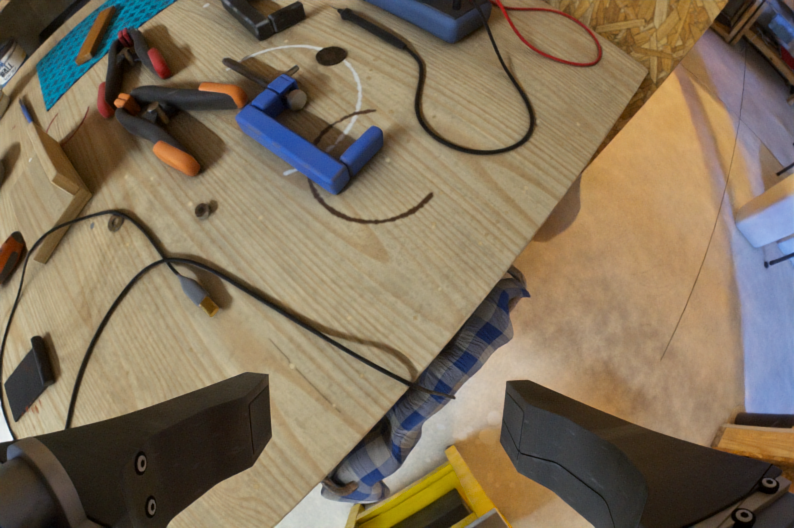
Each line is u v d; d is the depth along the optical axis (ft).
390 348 0.704
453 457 2.597
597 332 3.322
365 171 0.831
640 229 3.717
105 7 1.148
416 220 0.794
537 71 0.971
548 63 0.988
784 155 4.469
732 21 5.688
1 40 1.834
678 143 4.212
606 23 1.062
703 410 3.036
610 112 0.935
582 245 3.620
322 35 0.995
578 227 3.687
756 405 3.017
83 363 0.641
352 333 0.711
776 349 3.252
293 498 0.598
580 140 0.890
